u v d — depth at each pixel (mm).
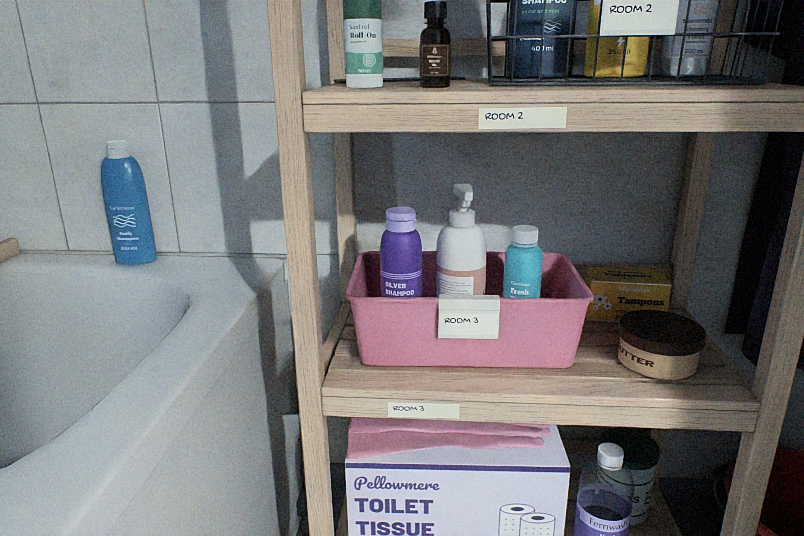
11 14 909
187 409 624
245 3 876
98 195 998
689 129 570
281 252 1006
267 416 920
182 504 625
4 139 978
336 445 1138
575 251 969
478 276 764
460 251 746
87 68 927
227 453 752
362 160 947
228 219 994
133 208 942
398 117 589
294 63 577
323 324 1052
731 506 727
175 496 608
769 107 558
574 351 729
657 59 862
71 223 1019
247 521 834
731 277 963
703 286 972
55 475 486
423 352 734
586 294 712
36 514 445
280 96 589
